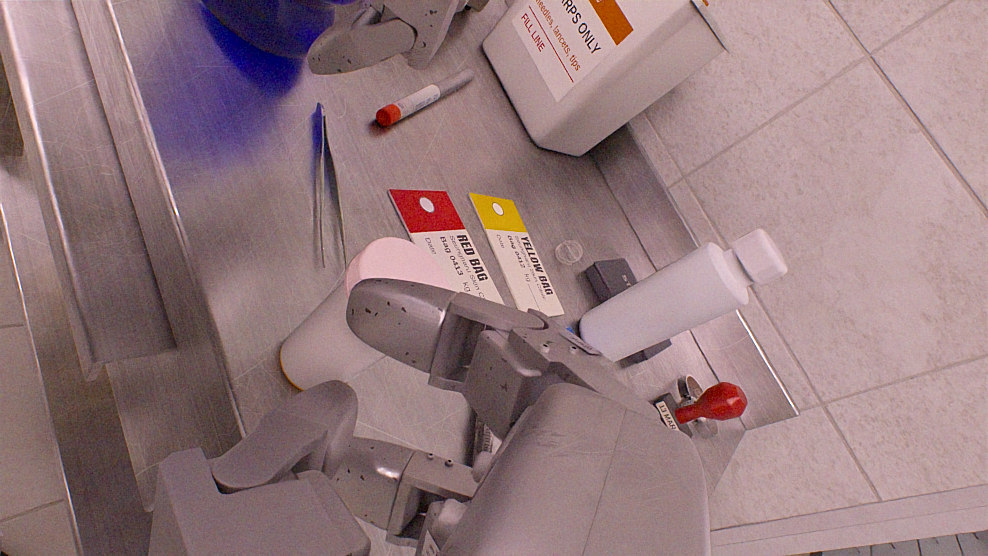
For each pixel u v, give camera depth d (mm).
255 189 230
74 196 219
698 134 558
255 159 239
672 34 404
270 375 193
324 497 90
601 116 493
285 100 274
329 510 88
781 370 531
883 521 487
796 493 535
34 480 702
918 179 445
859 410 491
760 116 518
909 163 448
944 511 457
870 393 484
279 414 107
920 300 453
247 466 89
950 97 426
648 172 576
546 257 404
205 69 244
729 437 497
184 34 245
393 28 171
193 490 81
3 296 775
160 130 210
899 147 451
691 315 322
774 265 292
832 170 484
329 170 269
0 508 666
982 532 2109
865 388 486
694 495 70
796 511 536
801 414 524
